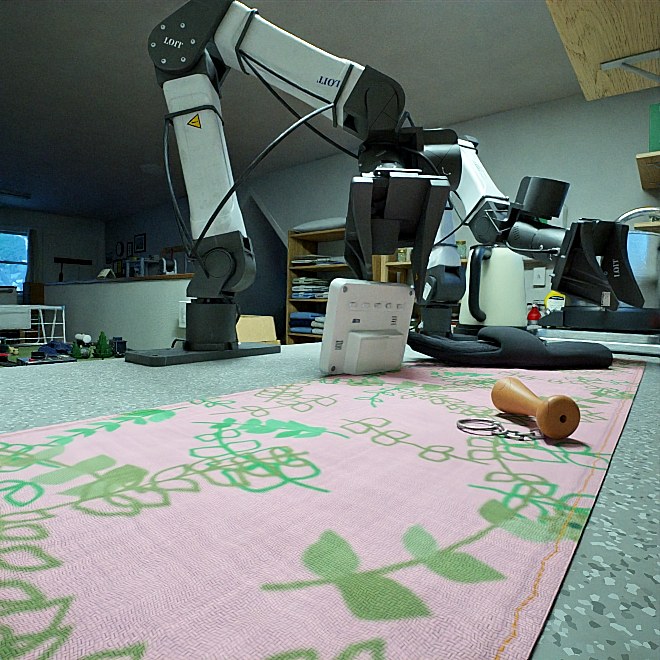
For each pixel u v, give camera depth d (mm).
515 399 248
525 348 470
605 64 622
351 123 527
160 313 1962
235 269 492
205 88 480
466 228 2983
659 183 2160
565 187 597
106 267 7117
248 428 225
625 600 95
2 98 2650
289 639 82
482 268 927
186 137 490
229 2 465
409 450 198
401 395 320
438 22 1898
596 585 101
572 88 2418
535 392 339
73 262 6788
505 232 671
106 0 1763
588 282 532
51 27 1936
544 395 328
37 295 5821
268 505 140
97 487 147
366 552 114
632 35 550
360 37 2038
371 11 1841
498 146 2810
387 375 410
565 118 2530
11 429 211
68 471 160
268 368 444
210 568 105
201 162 491
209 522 127
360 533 124
